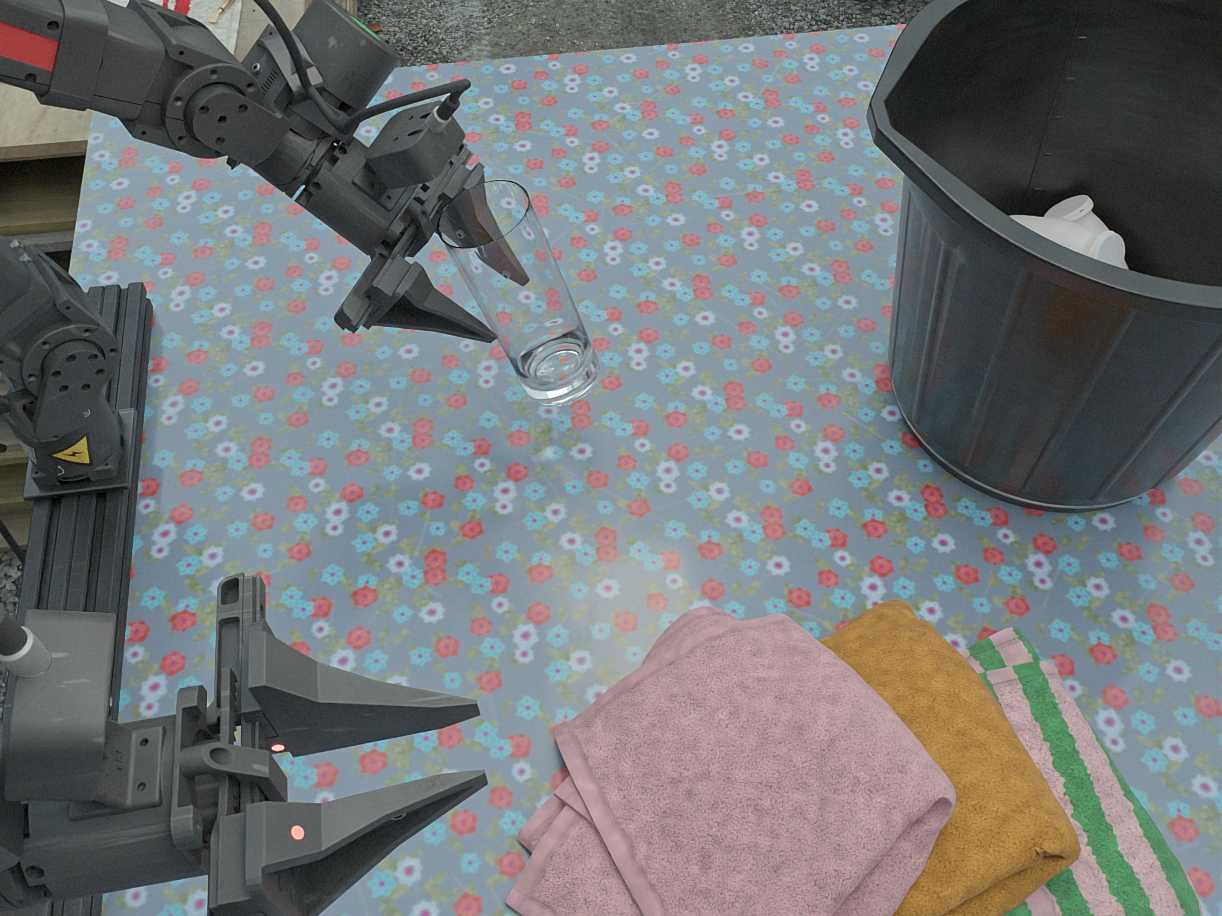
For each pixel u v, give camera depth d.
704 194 1.064
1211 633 0.803
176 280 0.991
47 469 0.805
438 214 0.828
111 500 0.819
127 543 0.821
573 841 0.692
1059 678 0.746
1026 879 0.650
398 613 0.804
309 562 0.827
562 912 0.677
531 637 0.794
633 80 1.164
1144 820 0.691
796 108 1.140
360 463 0.879
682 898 0.662
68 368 0.736
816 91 1.157
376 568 0.825
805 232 1.036
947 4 0.777
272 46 0.718
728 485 0.872
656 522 0.851
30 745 0.335
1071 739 0.716
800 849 0.638
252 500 0.858
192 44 0.666
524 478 0.873
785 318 0.974
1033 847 0.638
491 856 0.706
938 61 0.790
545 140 1.107
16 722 0.333
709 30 2.749
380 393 0.920
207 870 0.405
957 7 0.777
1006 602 0.815
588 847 0.690
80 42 0.618
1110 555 0.839
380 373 0.932
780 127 1.123
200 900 0.689
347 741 0.456
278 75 0.720
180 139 0.692
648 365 0.941
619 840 0.683
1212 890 0.700
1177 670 0.786
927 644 0.742
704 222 1.042
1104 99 0.868
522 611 0.806
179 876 0.412
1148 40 0.832
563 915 0.677
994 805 0.658
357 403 0.914
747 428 0.904
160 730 0.410
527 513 0.854
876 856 0.620
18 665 0.336
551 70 1.172
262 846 0.383
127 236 1.022
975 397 0.784
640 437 0.897
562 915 0.677
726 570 0.828
